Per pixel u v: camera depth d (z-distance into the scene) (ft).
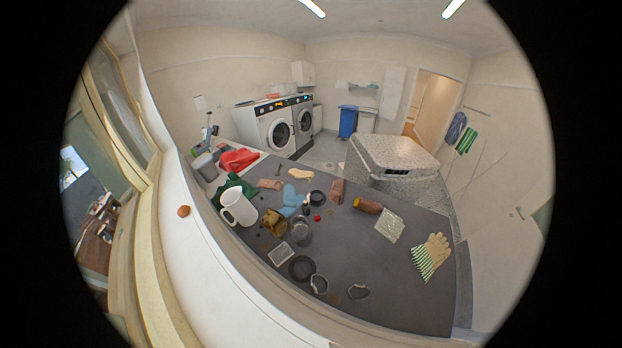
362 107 7.984
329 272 1.110
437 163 2.160
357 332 0.422
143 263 0.241
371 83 6.831
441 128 6.100
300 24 4.049
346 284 0.979
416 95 12.813
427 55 3.421
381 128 8.536
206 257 0.474
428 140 8.262
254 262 0.969
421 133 10.122
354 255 1.234
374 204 1.578
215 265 0.450
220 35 2.653
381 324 0.549
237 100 5.145
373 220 1.574
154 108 1.433
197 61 2.609
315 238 1.461
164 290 0.210
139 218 0.469
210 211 1.439
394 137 3.294
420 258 0.941
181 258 0.427
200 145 2.718
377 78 6.361
